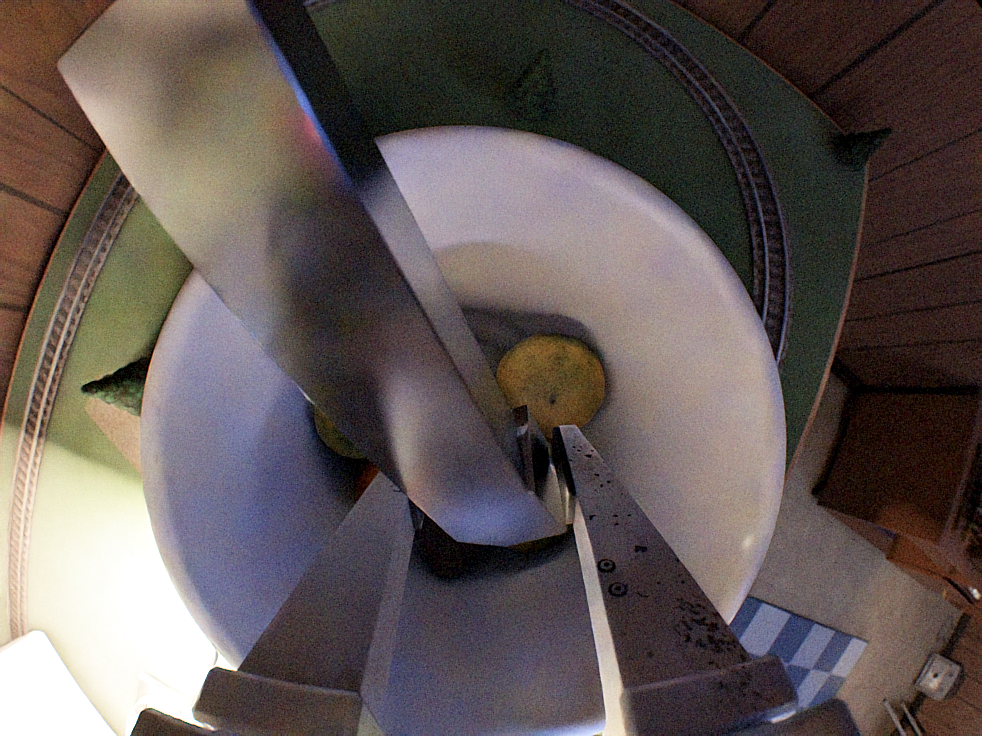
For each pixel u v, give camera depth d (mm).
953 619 1377
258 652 62
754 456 184
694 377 223
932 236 509
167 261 424
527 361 304
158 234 423
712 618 64
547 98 404
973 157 304
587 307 294
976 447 660
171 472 167
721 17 454
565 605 270
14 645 215
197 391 183
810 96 483
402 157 168
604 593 73
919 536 732
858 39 320
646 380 278
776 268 459
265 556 224
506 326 440
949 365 739
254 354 225
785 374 464
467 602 308
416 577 334
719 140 461
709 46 463
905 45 264
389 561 85
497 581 334
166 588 423
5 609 396
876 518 922
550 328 380
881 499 934
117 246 419
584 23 452
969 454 657
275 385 265
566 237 227
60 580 410
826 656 1283
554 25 450
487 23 445
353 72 436
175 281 425
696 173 458
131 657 417
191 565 165
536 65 361
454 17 442
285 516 266
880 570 1304
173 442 169
